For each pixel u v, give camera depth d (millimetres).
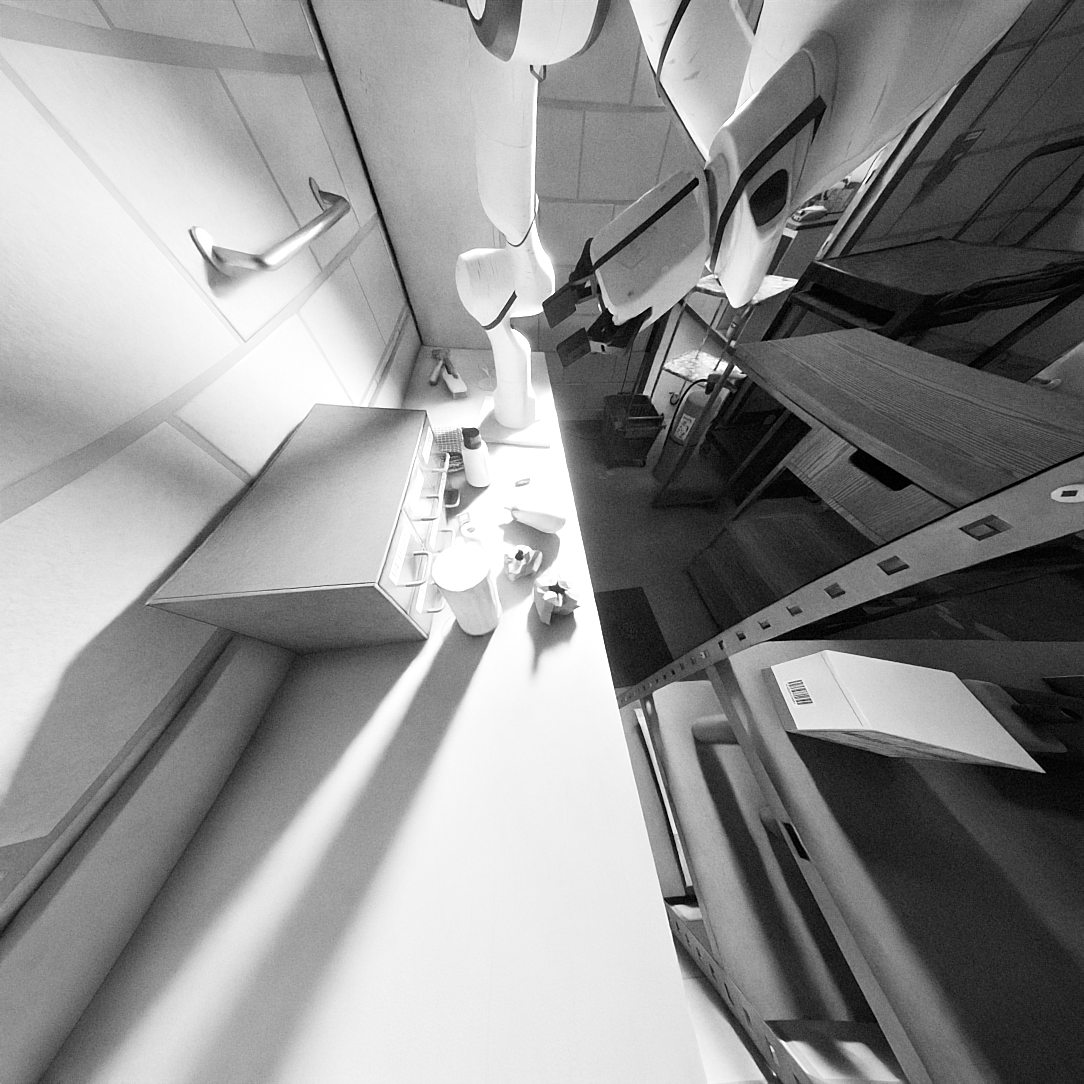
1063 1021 367
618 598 1630
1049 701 454
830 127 291
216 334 500
